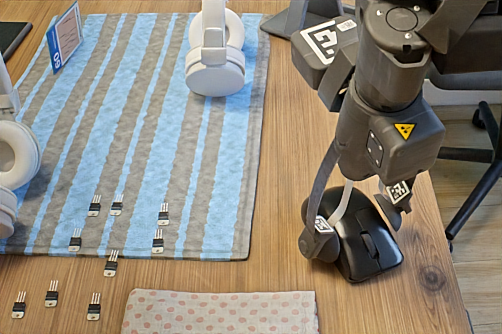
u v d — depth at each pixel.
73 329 0.560
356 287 0.638
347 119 0.503
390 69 0.443
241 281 0.630
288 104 0.870
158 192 0.712
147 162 0.749
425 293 0.638
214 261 0.647
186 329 0.567
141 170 0.738
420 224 0.714
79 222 0.663
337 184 0.755
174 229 0.670
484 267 1.691
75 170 0.726
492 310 1.579
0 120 0.681
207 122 0.819
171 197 0.708
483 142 2.109
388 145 0.481
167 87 0.872
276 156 0.785
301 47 0.543
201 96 0.862
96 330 0.563
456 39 0.441
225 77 0.827
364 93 0.481
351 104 0.496
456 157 1.867
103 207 0.684
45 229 0.648
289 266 0.652
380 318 0.610
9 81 0.671
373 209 0.675
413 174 0.520
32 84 0.851
